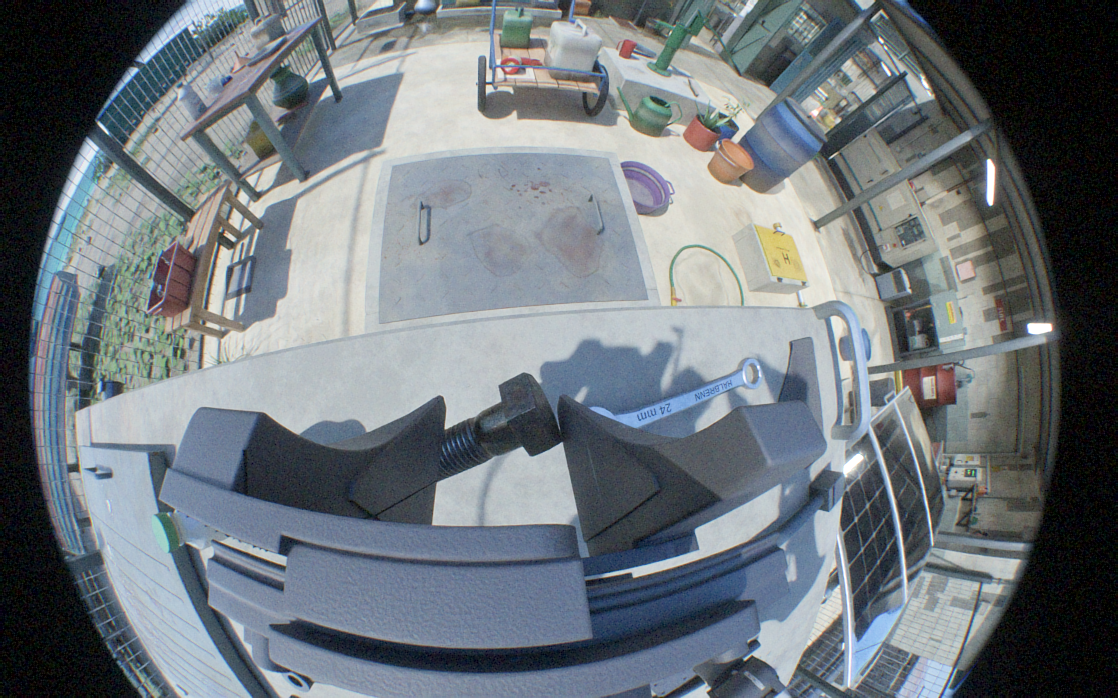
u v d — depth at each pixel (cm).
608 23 191.0
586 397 28.5
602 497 8.9
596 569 6.2
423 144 128.6
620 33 188.2
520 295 81.8
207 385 20.6
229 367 21.7
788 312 35.6
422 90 133.4
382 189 78.6
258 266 105.2
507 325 28.0
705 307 32.5
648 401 29.6
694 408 30.5
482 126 136.1
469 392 26.7
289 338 106.8
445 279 78.7
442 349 26.7
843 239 203.5
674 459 5.3
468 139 133.4
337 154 119.0
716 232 154.4
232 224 101.5
